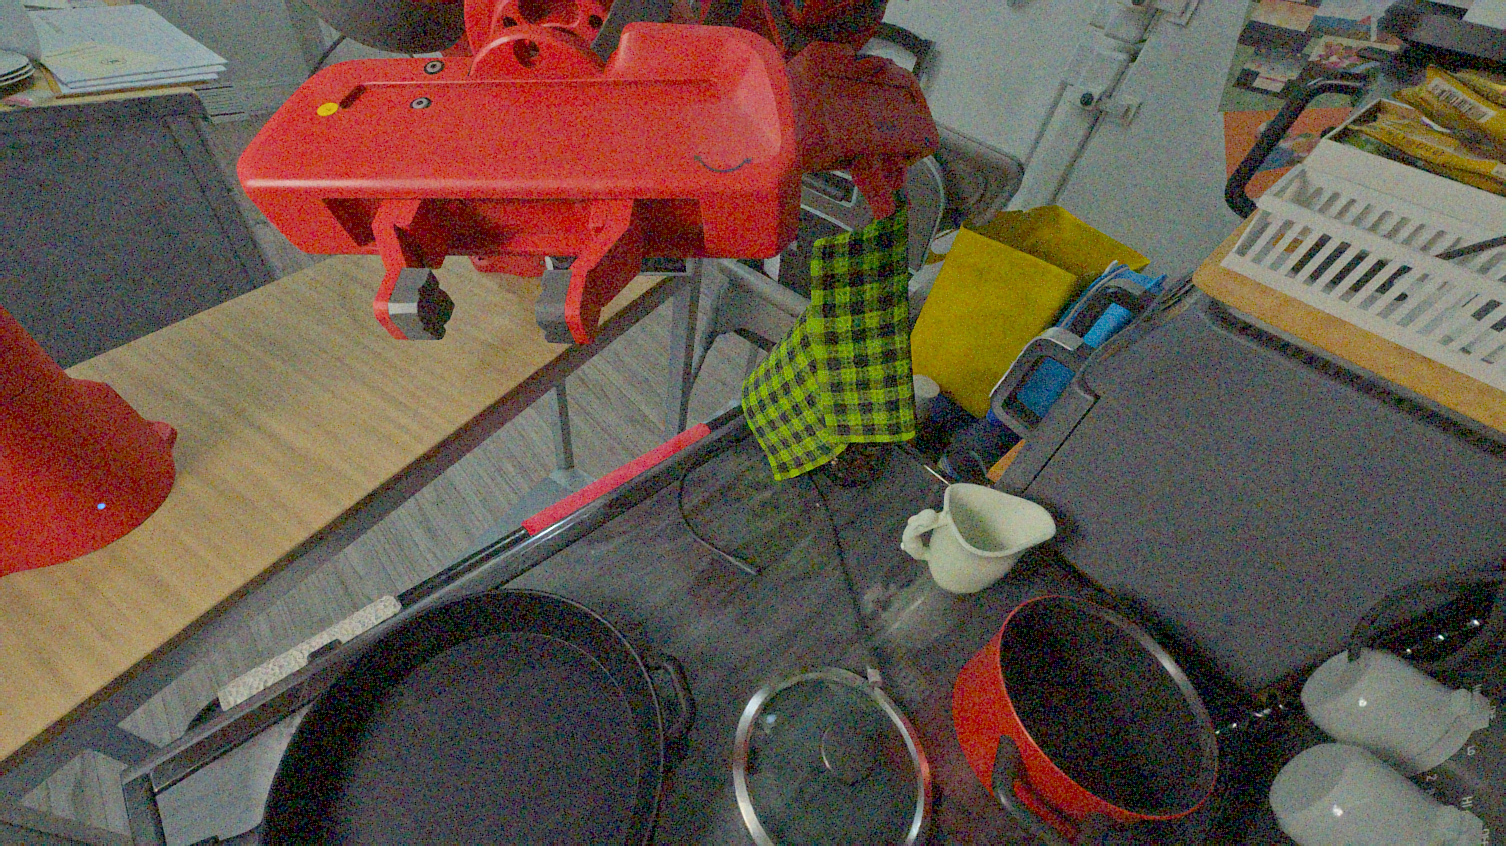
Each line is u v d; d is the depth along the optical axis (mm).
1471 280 327
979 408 1104
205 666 1296
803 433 620
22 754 398
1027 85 1884
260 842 356
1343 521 420
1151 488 511
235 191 1353
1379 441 388
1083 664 526
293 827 380
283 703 452
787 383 604
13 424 422
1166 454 490
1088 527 572
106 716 439
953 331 1075
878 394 547
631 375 2121
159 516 520
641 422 1966
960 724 490
